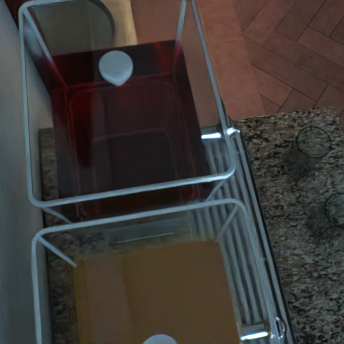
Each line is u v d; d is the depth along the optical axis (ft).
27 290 1.806
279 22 7.043
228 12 7.105
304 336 2.445
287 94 6.536
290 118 2.965
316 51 6.839
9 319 1.533
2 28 2.061
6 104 1.933
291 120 2.959
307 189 2.774
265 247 2.554
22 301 1.715
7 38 2.128
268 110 6.429
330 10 7.154
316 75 6.671
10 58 2.128
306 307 2.504
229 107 6.439
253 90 6.554
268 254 2.539
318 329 2.459
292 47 6.861
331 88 6.587
